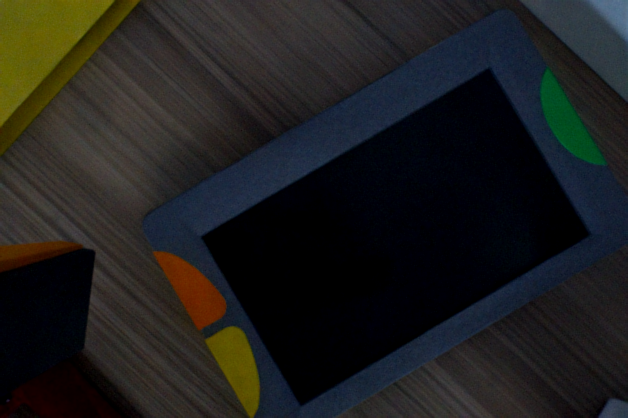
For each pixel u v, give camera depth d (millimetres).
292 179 252
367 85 252
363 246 252
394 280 252
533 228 253
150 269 263
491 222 253
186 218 249
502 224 253
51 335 92
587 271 281
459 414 270
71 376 247
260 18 276
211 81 272
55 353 94
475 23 253
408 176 253
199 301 248
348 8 280
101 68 268
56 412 235
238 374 248
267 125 272
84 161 264
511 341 275
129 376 259
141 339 261
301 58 276
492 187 253
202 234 251
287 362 251
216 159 269
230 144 270
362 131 252
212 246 252
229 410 262
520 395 274
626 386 278
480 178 253
